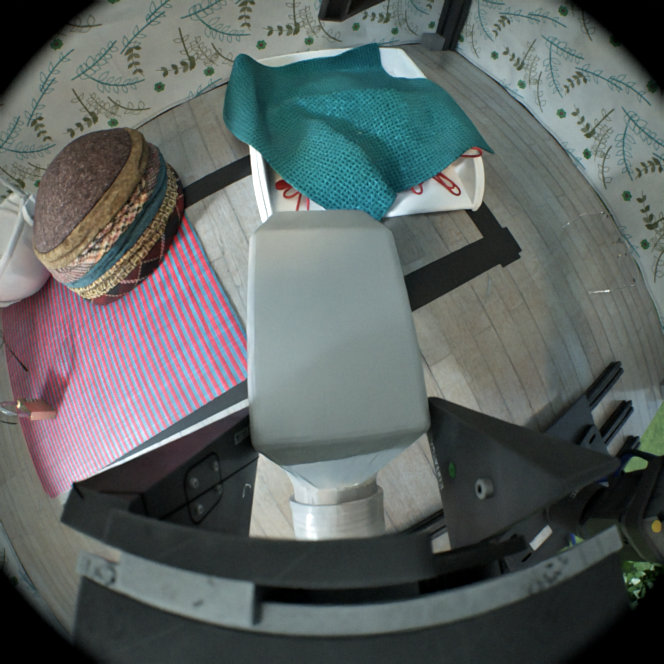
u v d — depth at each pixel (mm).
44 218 165
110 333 286
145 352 283
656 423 1111
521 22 232
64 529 234
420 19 341
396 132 288
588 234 322
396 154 299
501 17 252
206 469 70
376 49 307
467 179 298
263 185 260
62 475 249
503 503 55
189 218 314
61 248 182
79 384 274
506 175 334
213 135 341
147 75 273
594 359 288
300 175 280
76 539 233
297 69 327
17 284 224
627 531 95
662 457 98
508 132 354
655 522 74
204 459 70
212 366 281
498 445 61
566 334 293
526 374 284
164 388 276
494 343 290
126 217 220
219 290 295
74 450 258
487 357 288
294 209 302
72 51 148
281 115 300
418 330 292
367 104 284
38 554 215
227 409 276
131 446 263
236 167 328
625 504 114
